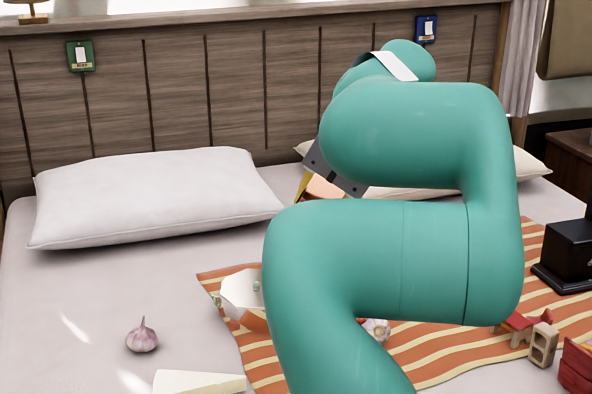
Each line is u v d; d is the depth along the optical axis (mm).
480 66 2166
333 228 450
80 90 1832
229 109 1979
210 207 1601
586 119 2508
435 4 1985
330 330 418
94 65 1799
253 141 2045
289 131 2066
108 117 1885
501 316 443
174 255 1577
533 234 1652
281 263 437
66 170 1715
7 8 1794
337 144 516
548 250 1461
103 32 1786
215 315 1365
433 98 503
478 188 469
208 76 1916
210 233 1672
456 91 506
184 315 1365
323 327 417
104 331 1320
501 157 469
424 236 440
